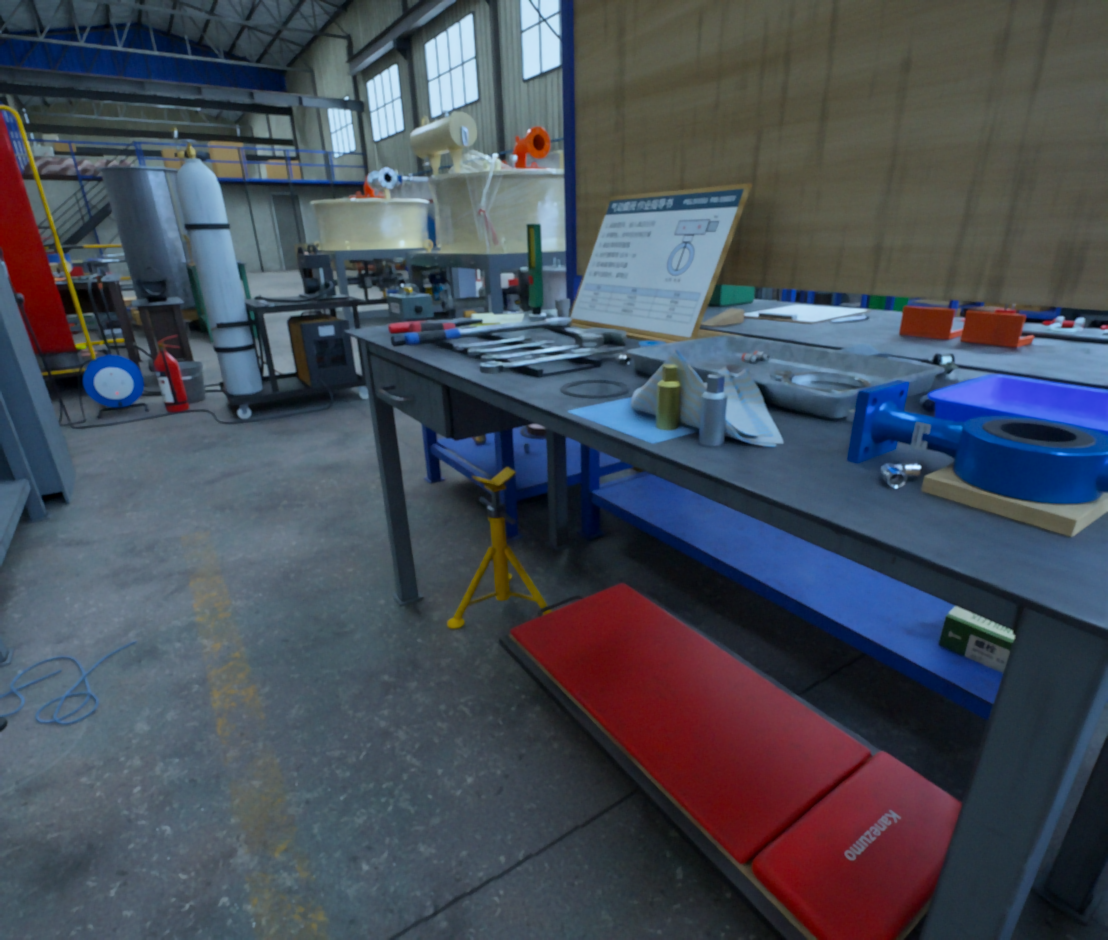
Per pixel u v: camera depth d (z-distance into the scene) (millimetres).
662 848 1071
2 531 1914
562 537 2094
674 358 694
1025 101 873
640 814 1134
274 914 980
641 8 1410
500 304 4351
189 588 1912
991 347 1142
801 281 1232
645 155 1505
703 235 1233
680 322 1237
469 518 2341
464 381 1003
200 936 952
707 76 1304
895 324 1437
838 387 866
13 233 3771
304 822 1134
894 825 954
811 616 1437
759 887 911
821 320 1506
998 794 450
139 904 1000
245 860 1067
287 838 1105
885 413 585
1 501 2140
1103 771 877
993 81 899
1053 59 838
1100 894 980
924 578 464
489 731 1332
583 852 1067
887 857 906
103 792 1206
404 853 1073
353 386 3999
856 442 591
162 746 1313
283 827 1125
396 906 988
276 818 1143
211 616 1766
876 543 453
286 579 1950
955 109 946
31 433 2420
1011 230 922
